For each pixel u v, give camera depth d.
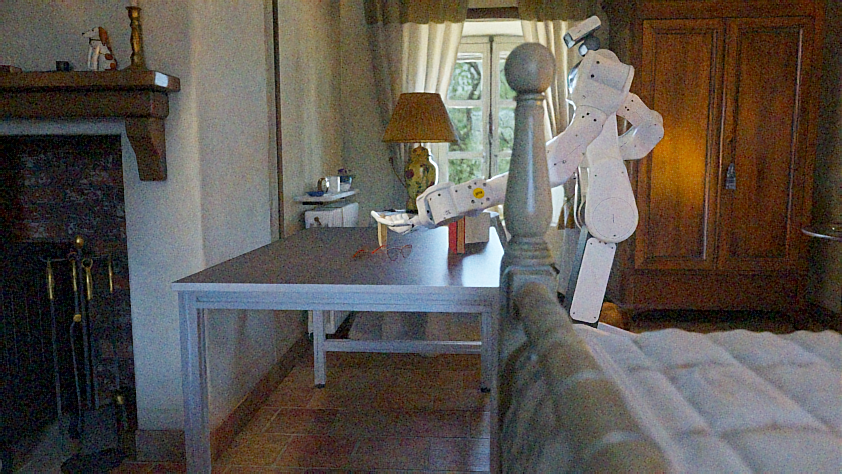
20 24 2.038
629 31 3.701
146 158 2.012
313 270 1.672
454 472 2.090
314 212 3.255
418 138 3.586
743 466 0.578
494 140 4.691
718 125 3.707
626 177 1.903
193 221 2.075
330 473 2.084
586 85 1.689
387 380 2.975
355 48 4.369
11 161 2.559
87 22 2.023
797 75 3.650
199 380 1.543
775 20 3.618
